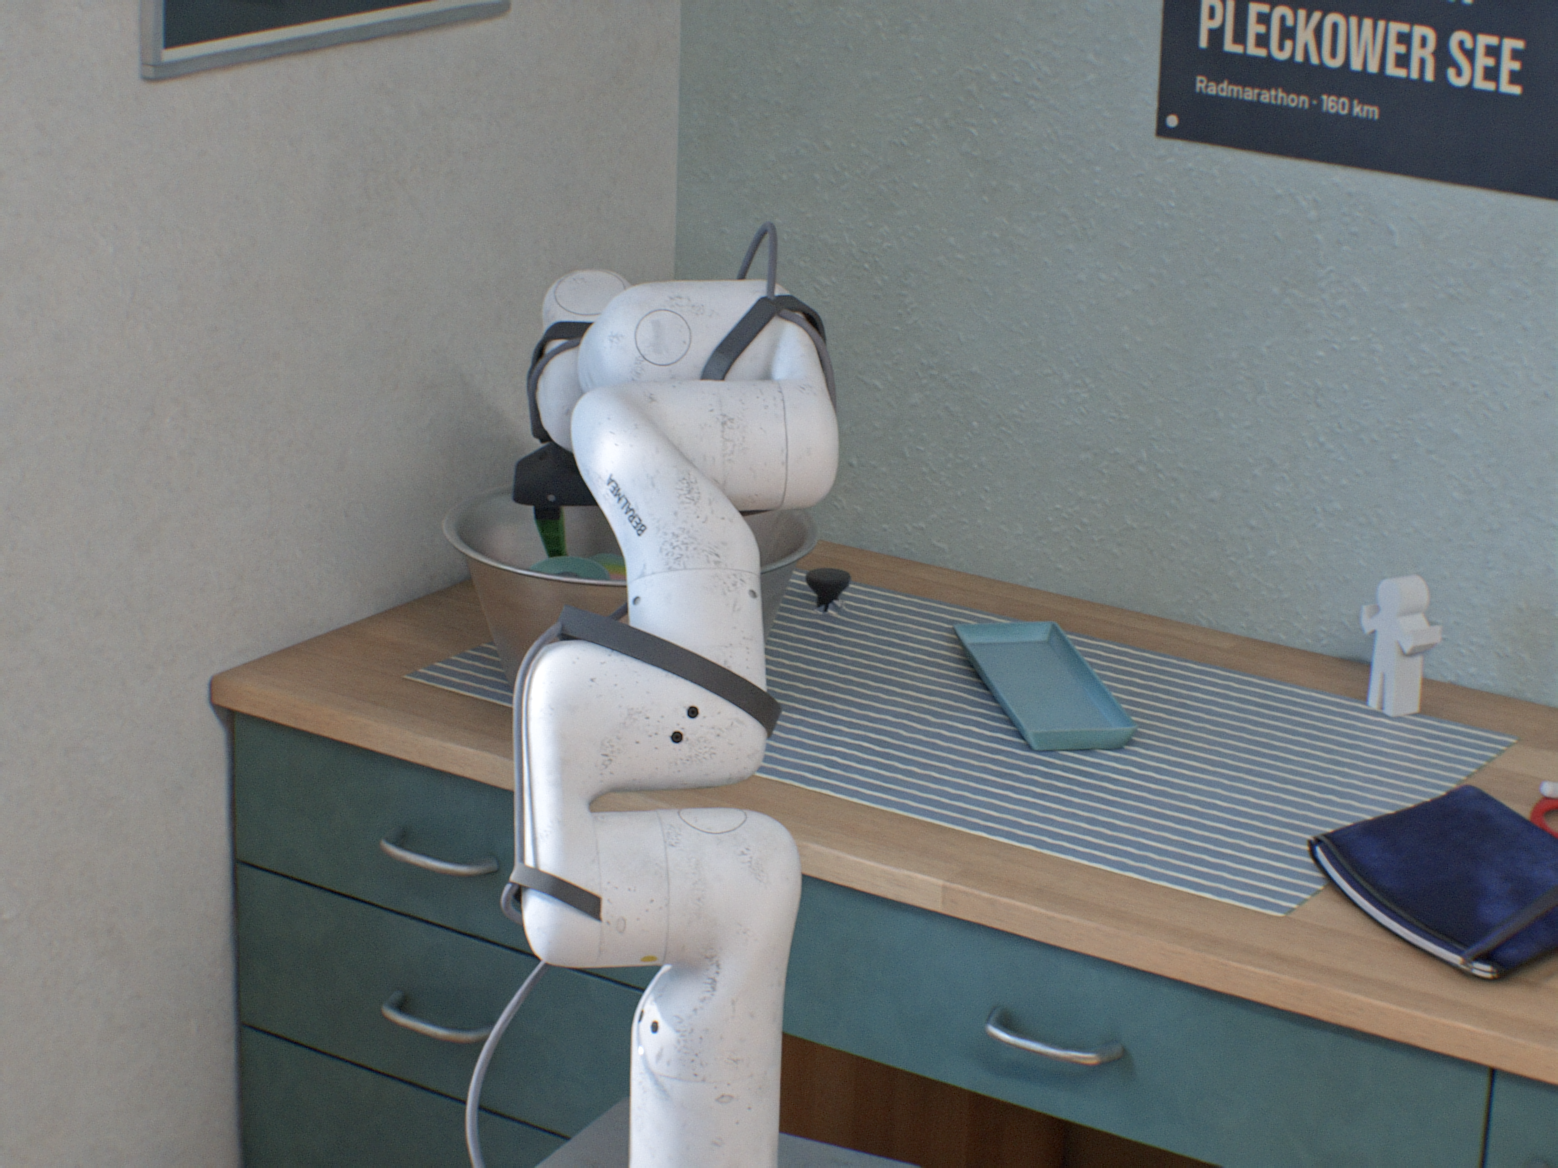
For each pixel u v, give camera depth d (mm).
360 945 2978
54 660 2841
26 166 2712
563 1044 2877
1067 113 3164
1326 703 3002
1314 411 3096
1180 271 3138
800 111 3320
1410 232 3007
